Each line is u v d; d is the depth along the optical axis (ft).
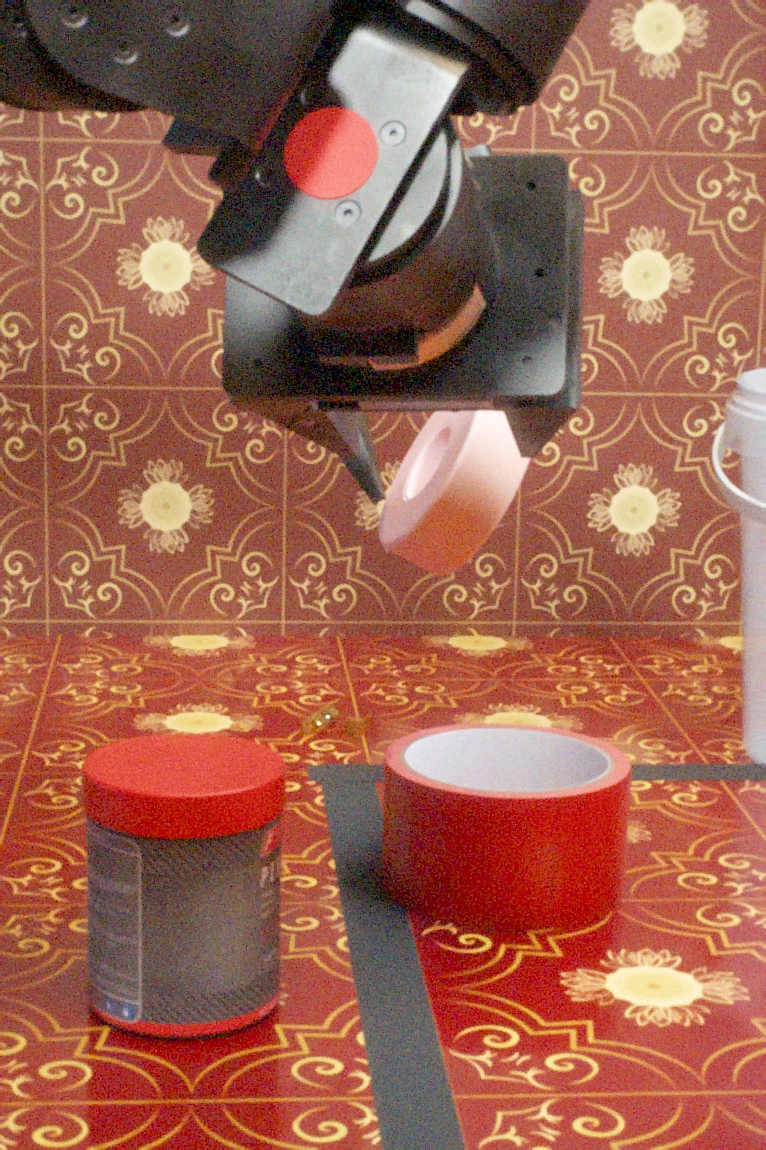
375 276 1.668
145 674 4.054
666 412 4.341
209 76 1.531
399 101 1.642
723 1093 2.344
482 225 1.817
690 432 4.355
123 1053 2.409
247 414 4.270
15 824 3.179
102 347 4.215
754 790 3.427
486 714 3.833
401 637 4.394
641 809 3.318
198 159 4.147
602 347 4.299
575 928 2.818
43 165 4.125
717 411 4.349
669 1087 2.356
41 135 4.112
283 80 1.562
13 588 4.313
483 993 2.599
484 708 3.873
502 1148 2.206
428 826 2.815
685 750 3.639
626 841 2.918
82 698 3.876
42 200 4.140
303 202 1.642
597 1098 2.325
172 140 1.704
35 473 4.262
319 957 2.700
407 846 2.853
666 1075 2.386
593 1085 2.356
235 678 4.040
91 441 4.257
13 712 3.775
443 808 2.794
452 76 1.638
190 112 1.530
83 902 2.870
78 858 3.039
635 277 4.271
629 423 4.340
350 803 3.312
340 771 3.472
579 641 4.396
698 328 4.306
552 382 1.930
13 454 4.250
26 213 4.143
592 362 4.304
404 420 4.300
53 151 4.120
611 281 4.269
